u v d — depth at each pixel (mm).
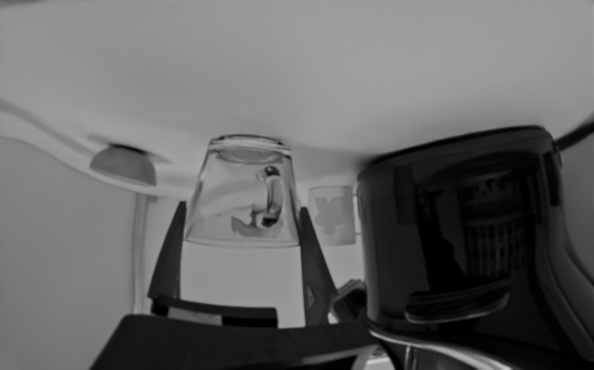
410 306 134
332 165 267
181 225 128
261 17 80
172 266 101
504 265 124
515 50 98
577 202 204
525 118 178
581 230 187
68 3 67
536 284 106
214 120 152
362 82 116
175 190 526
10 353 314
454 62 105
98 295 407
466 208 161
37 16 68
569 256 119
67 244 364
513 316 100
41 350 338
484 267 130
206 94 123
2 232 286
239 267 660
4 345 308
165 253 96
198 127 162
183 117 148
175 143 196
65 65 97
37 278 320
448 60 103
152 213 730
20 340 318
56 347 352
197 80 111
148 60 97
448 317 95
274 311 83
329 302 93
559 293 104
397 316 147
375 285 186
